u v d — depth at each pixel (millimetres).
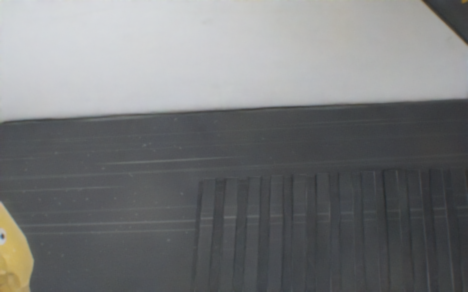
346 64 373
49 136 389
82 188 370
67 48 373
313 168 363
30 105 398
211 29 363
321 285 330
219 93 388
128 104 395
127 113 399
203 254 343
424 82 378
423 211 344
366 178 356
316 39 364
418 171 355
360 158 363
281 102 391
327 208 350
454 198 346
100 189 369
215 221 353
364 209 347
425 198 348
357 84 381
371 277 329
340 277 331
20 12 360
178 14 358
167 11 357
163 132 383
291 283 332
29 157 383
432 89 381
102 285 341
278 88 385
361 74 377
